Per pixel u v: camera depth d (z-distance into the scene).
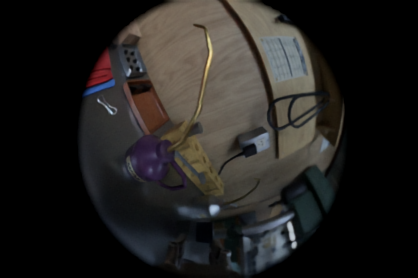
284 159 0.401
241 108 0.299
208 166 0.318
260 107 0.292
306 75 0.187
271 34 0.146
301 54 0.151
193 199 0.281
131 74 0.155
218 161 0.410
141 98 0.199
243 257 0.201
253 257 0.215
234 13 0.130
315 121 0.267
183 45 0.204
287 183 0.516
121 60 0.119
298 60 0.168
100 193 0.052
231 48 0.208
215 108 0.304
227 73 0.249
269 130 0.331
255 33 0.157
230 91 0.275
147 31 0.151
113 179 0.087
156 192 0.168
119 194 0.087
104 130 0.091
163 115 0.278
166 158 0.125
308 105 0.242
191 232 0.135
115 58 0.099
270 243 1.962
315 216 0.175
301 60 0.164
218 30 0.177
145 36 0.161
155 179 0.127
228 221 0.774
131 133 0.156
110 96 0.106
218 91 0.277
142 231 0.086
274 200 0.645
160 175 0.133
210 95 0.284
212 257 0.075
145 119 0.202
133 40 0.128
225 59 0.228
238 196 0.562
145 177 0.116
